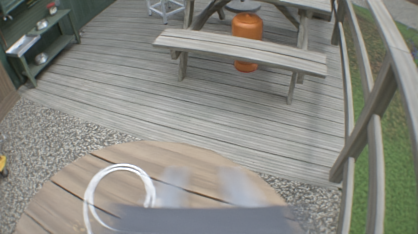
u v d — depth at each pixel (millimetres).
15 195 1551
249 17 1987
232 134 1866
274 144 1782
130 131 1940
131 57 2619
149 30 2981
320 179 1563
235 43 1849
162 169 653
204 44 1861
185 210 80
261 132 1861
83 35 3118
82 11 3224
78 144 1880
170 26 3004
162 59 2539
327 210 1411
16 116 2159
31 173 1696
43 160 1782
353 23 1661
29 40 2293
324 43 2627
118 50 2737
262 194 589
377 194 777
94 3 3399
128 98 2190
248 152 1755
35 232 521
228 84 2229
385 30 909
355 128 1223
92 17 3462
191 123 1958
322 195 1485
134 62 2546
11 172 1698
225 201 587
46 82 2484
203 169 647
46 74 2593
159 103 2122
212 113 2013
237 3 3207
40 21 2428
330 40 2672
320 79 2217
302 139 1792
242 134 1860
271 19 3012
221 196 594
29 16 2342
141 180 633
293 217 75
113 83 2347
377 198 766
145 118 2020
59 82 2453
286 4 1716
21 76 2448
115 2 3809
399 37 875
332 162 1637
